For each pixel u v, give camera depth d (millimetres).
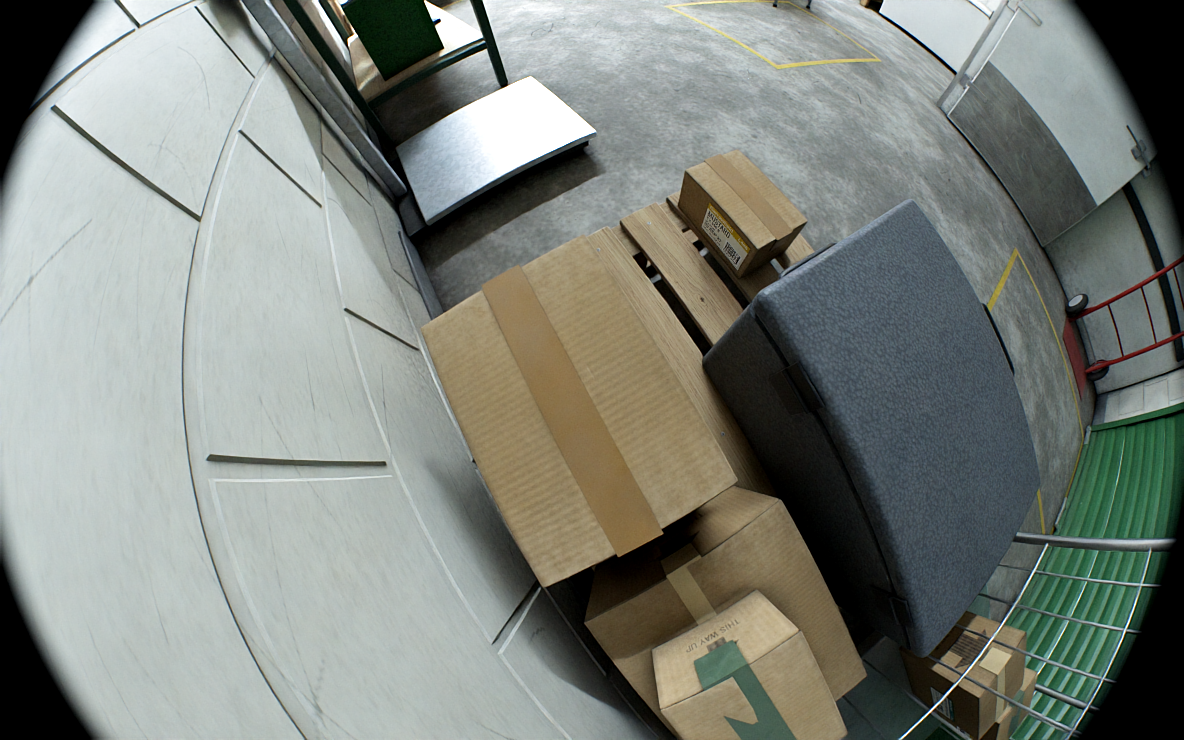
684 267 697
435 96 1132
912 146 887
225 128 199
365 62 954
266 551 137
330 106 536
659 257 707
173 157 120
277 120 334
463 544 376
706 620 349
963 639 278
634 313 348
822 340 332
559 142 868
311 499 201
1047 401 577
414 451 399
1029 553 461
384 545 251
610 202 899
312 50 603
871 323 329
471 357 354
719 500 531
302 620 130
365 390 365
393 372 455
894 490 285
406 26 705
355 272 473
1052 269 672
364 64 948
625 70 1053
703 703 222
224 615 83
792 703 208
